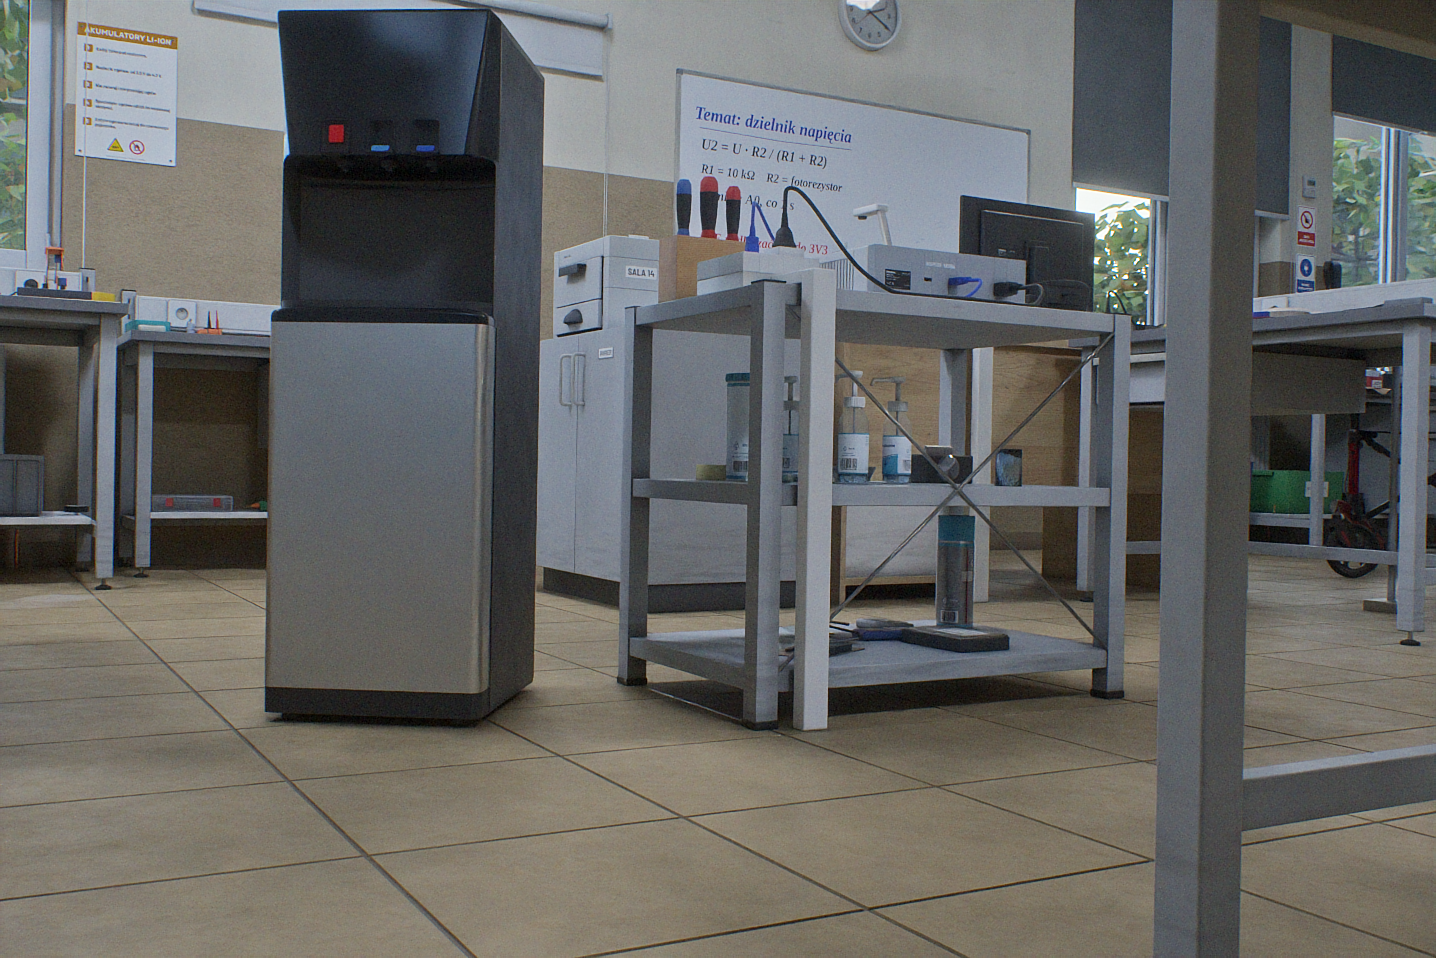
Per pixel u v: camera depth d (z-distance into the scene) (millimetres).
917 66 6000
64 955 1016
